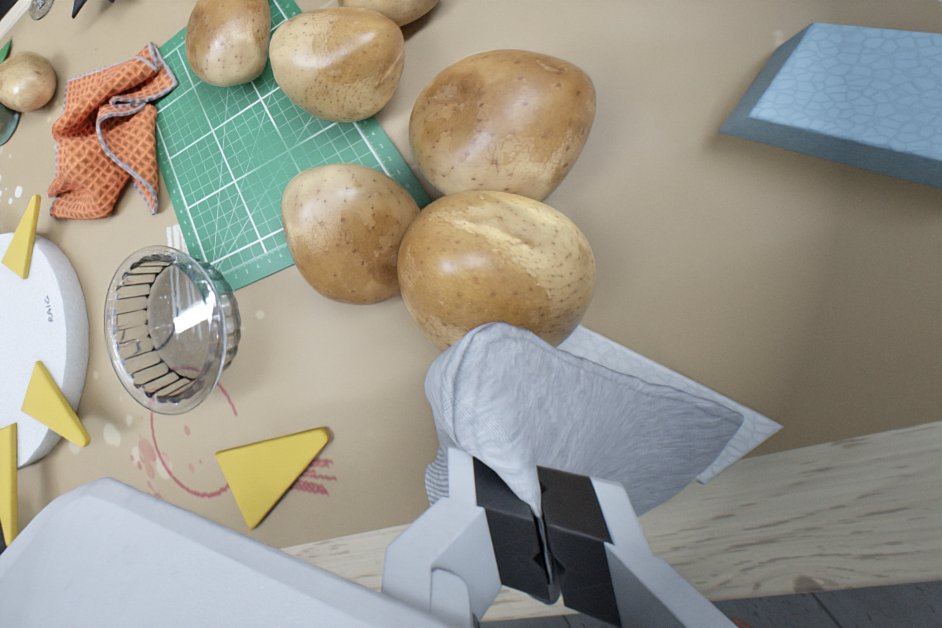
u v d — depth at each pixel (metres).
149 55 0.414
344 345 0.261
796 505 0.159
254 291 0.304
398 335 0.246
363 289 0.220
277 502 0.262
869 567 0.148
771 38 0.190
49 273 0.396
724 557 0.165
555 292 0.157
